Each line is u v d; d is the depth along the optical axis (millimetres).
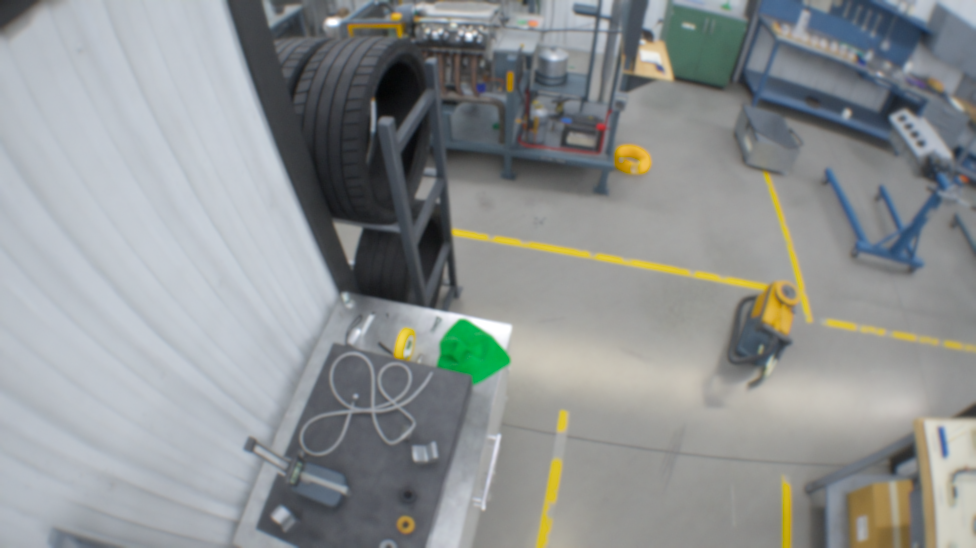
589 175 3205
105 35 460
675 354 2256
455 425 1123
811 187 3207
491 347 1353
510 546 1669
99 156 533
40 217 426
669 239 2795
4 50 298
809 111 3740
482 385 1289
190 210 761
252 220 997
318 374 1214
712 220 2915
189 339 828
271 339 1157
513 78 2523
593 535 1688
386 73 1637
